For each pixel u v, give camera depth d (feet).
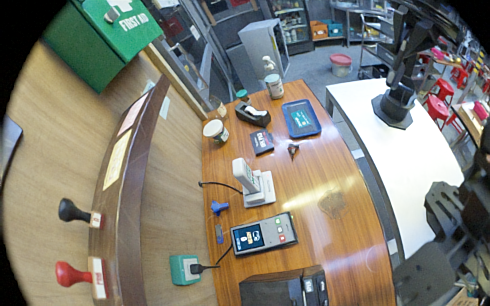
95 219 0.407
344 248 1.205
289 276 0.994
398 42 0.389
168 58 1.502
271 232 1.321
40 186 0.231
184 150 1.704
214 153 2.049
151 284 0.753
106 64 0.489
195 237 1.440
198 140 2.111
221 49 7.741
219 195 1.784
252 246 1.299
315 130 1.715
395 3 0.222
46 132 0.261
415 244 0.991
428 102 2.697
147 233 0.909
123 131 0.675
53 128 0.307
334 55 5.379
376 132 1.558
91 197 0.557
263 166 1.756
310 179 1.544
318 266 1.114
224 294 1.338
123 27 0.436
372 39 5.730
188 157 1.754
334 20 5.974
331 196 1.418
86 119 0.549
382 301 0.869
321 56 6.822
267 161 1.764
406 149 1.354
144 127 0.559
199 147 2.090
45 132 0.254
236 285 1.349
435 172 1.115
